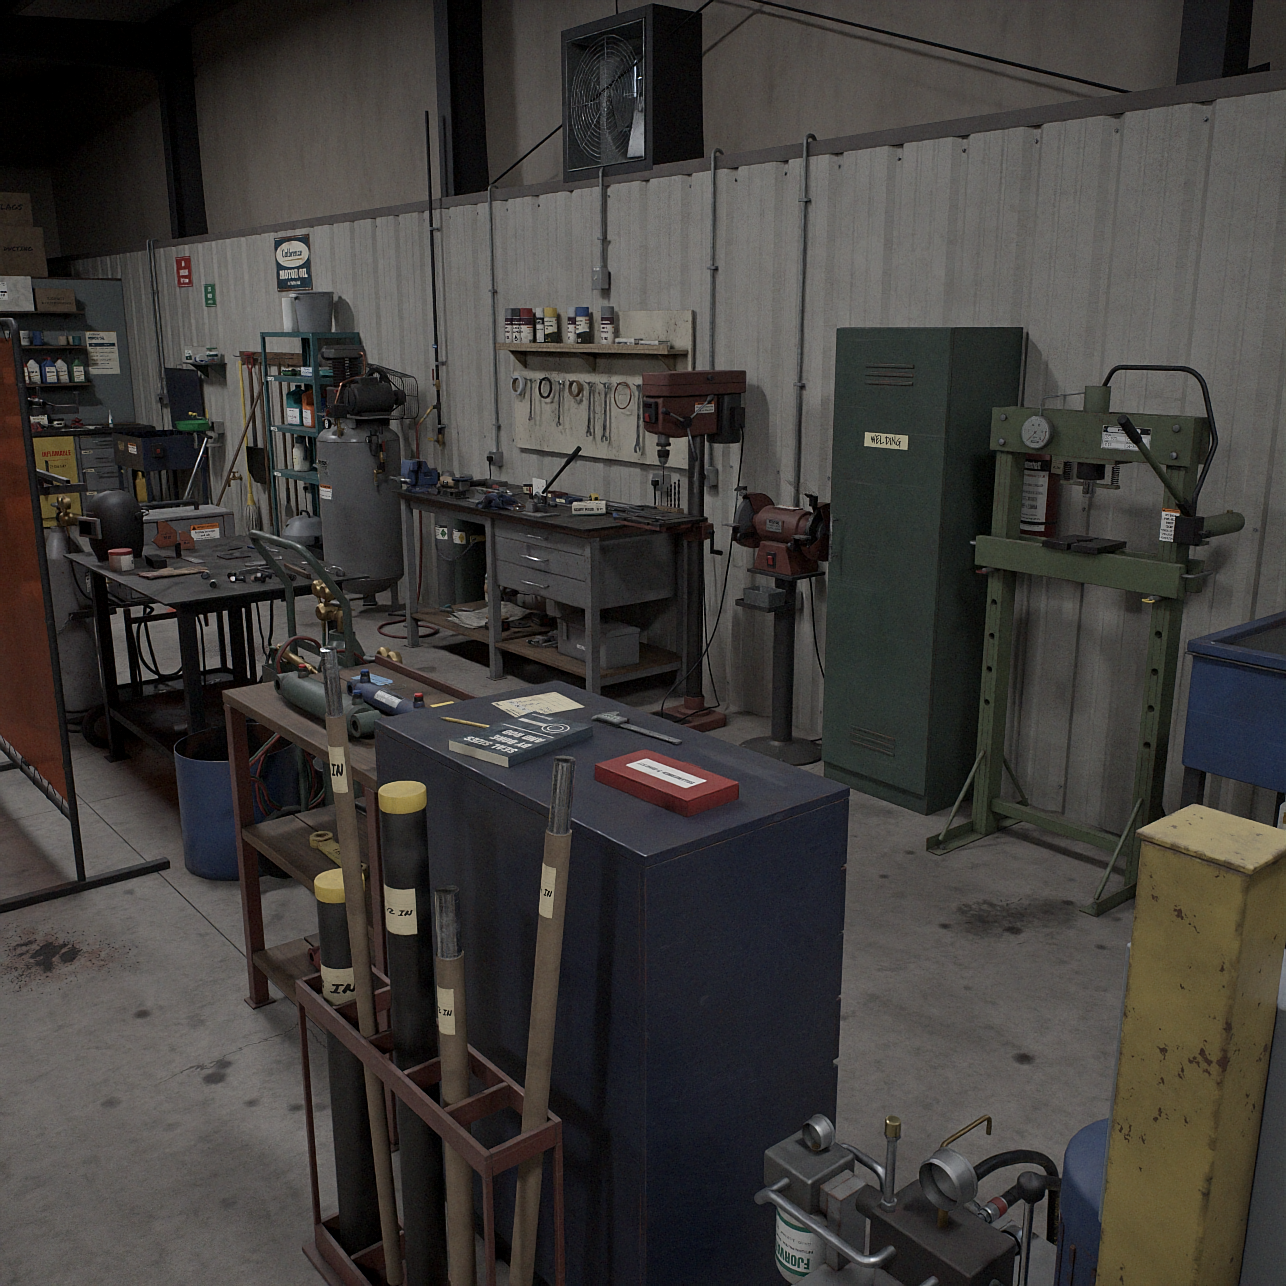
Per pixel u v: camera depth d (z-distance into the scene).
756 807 2.038
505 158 7.313
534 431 6.909
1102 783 4.525
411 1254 2.191
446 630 7.541
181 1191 2.650
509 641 6.468
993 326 4.582
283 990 3.189
